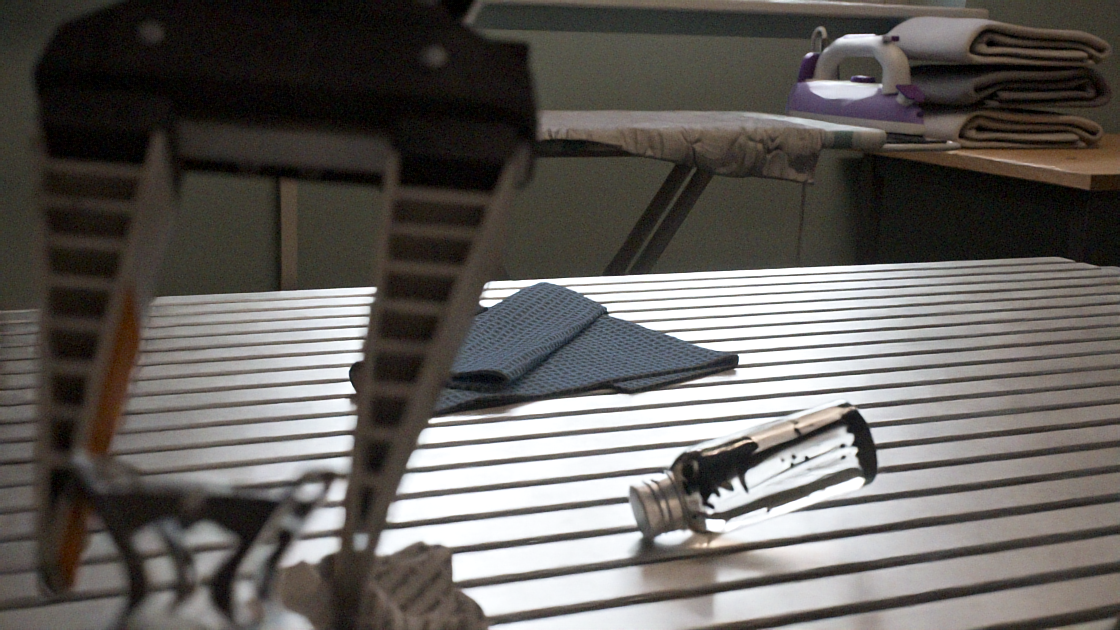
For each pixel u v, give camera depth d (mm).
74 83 325
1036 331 1080
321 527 618
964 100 2275
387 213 304
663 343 953
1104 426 821
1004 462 746
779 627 545
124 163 319
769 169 1908
